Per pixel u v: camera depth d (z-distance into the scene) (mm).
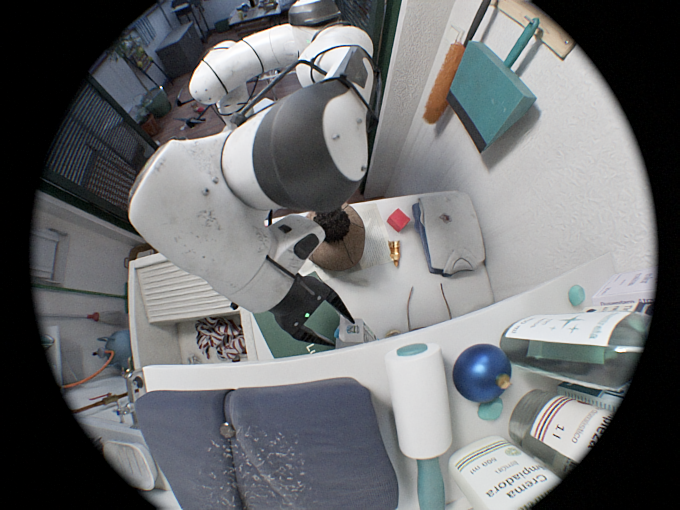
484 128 440
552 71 242
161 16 1727
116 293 1177
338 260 508
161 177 112
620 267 216
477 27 324
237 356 872
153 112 1891
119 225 1153
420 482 135
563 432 103
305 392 148
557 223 359
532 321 173
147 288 699
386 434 177
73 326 742
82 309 837
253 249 184
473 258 621
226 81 395
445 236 623
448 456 166
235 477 119
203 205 139
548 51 227
